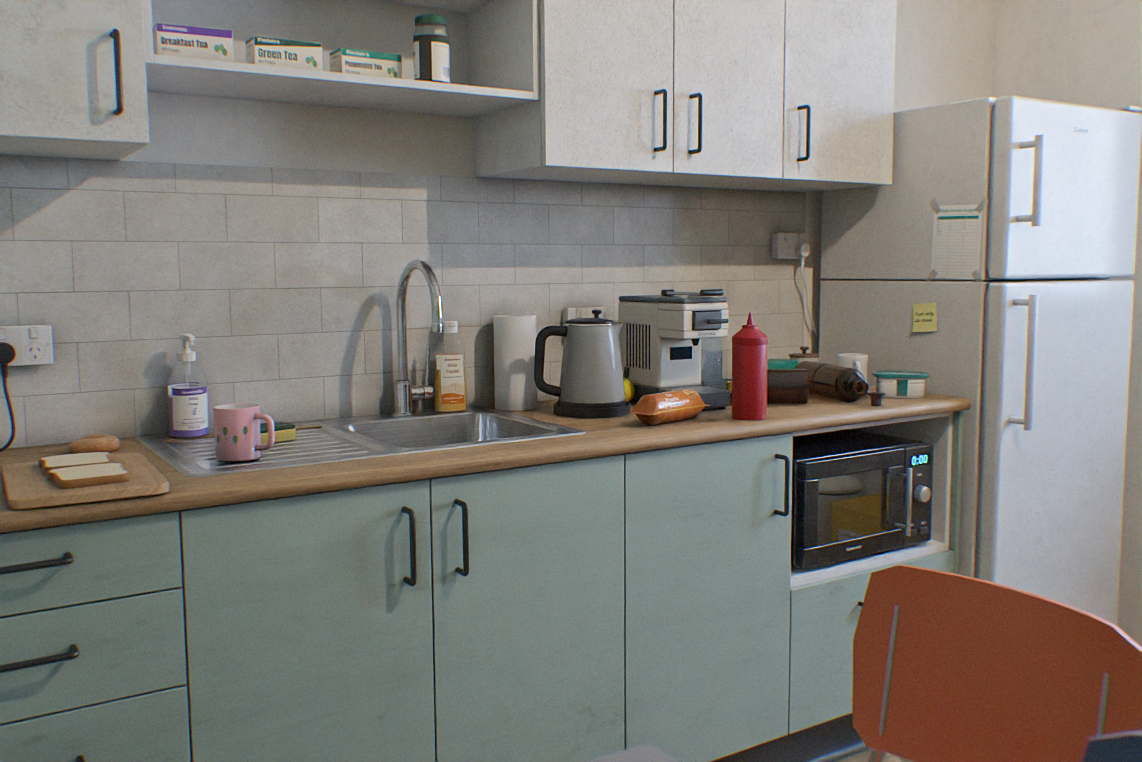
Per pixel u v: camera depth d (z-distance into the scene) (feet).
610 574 6.771
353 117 7.525
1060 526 9.062
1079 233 8.846
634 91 7.545
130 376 6.822
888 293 9.342
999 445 8.492
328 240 7.474
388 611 5.927
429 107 7.487
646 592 6.949
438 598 6.096
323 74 6.353
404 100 7.167
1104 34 10.363
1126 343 9.391
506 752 6.447
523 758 6.520
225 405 6.152
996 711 4.343
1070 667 4.080
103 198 6.643
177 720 5.330
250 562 5.468
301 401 7.465
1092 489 9.289
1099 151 8.905
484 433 7.867
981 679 4.408
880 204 9.357
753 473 7.391
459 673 6.216
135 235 6.766
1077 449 9.105
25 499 4.812
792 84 8.384
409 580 5.901
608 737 6.876
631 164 7.585
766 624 7.590
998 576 8.627
